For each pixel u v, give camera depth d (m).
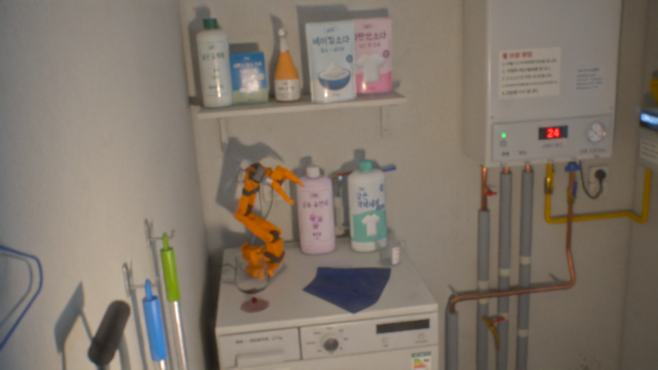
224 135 2.174
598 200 2.424
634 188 2.424
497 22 1.952
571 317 2.552
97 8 0.963
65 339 0.688
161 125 1.485
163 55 1.614
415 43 2.178
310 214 2.093
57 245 0.690
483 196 2.287
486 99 2.021
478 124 2.109
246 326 1.698
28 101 0.641
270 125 2.196
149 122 1.329
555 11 1.964
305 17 2.111
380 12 2.136
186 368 1.272
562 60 2.009
